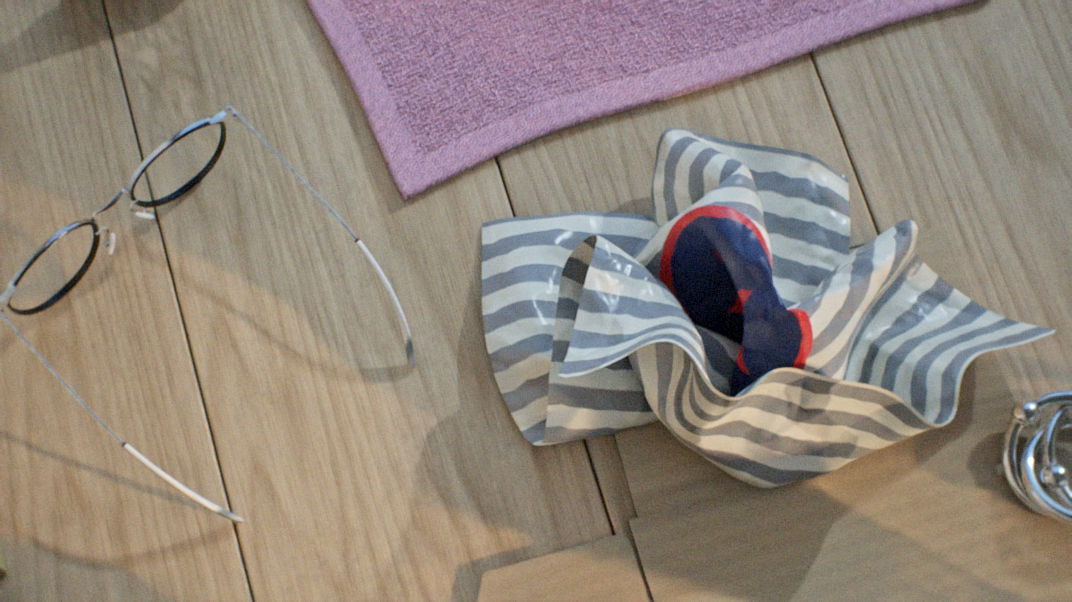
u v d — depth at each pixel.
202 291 0.958
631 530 0.917
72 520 0.921
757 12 1.002
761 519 0.918
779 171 0.956
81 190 0.975
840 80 0.994
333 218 0.970
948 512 0.919
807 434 0.892
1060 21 1.005
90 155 0.981
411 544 0.917
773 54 0.993
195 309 0.955
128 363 0.946
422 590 0.911
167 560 0.915
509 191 0.975
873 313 0.943
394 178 0.971
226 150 0.982
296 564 0.914
